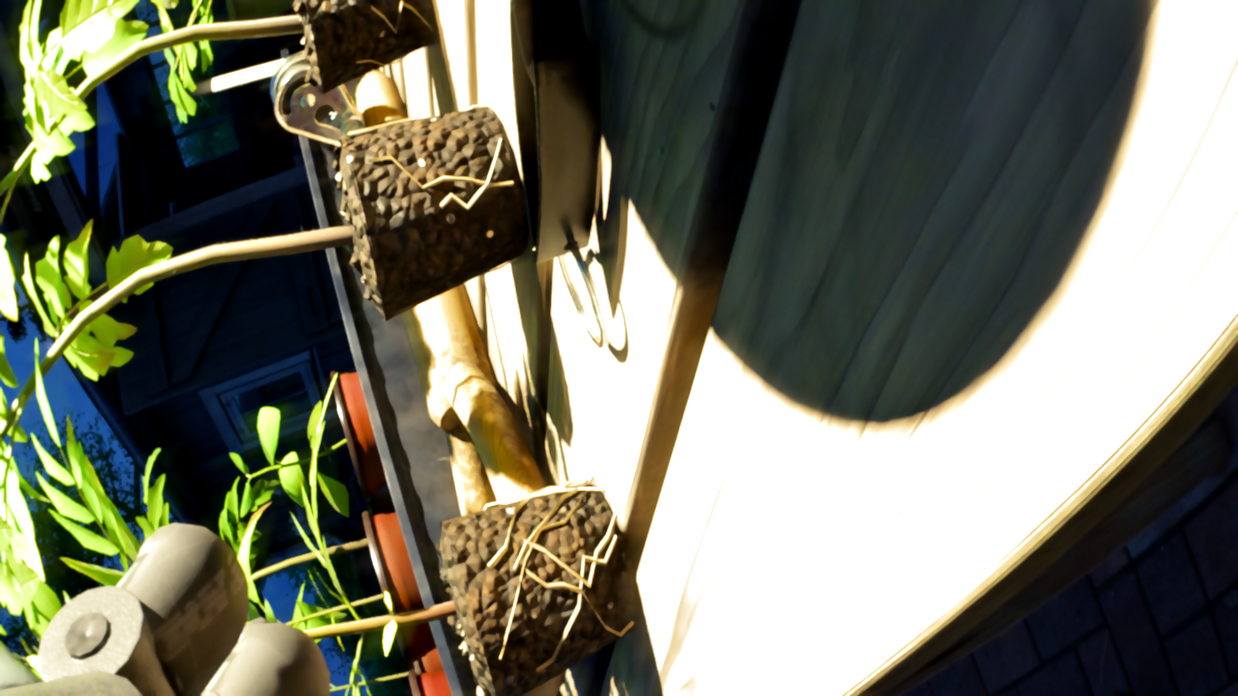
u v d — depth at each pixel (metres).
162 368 4.024
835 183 0.110
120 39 0.380
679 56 0.143
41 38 5.950
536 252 0.206
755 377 0.149
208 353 4.102
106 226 7.560
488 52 0.270
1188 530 0.986
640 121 0.167
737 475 0.168
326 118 0.490
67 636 0.088
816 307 0.124
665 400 0.206
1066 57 0.068
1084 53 0.066
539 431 0.368
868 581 0.129
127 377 4.013
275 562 7.531
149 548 0.102
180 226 4.366
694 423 0.184
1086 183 0.070
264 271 4.284
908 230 0.098
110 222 7.626
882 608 0.126
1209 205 0.057
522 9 0.170
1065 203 0.073
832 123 0.107
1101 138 0.067
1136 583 1.109
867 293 0.110
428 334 0.425
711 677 0.219
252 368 5.494
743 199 0.155
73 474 0.229
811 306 0.125
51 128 0.301
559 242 0.206
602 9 0.170
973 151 0.084
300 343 4.167
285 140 8.843
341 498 0.715
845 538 0.133
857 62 0.098
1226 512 0.908
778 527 0.156
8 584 0.316
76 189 3.858
